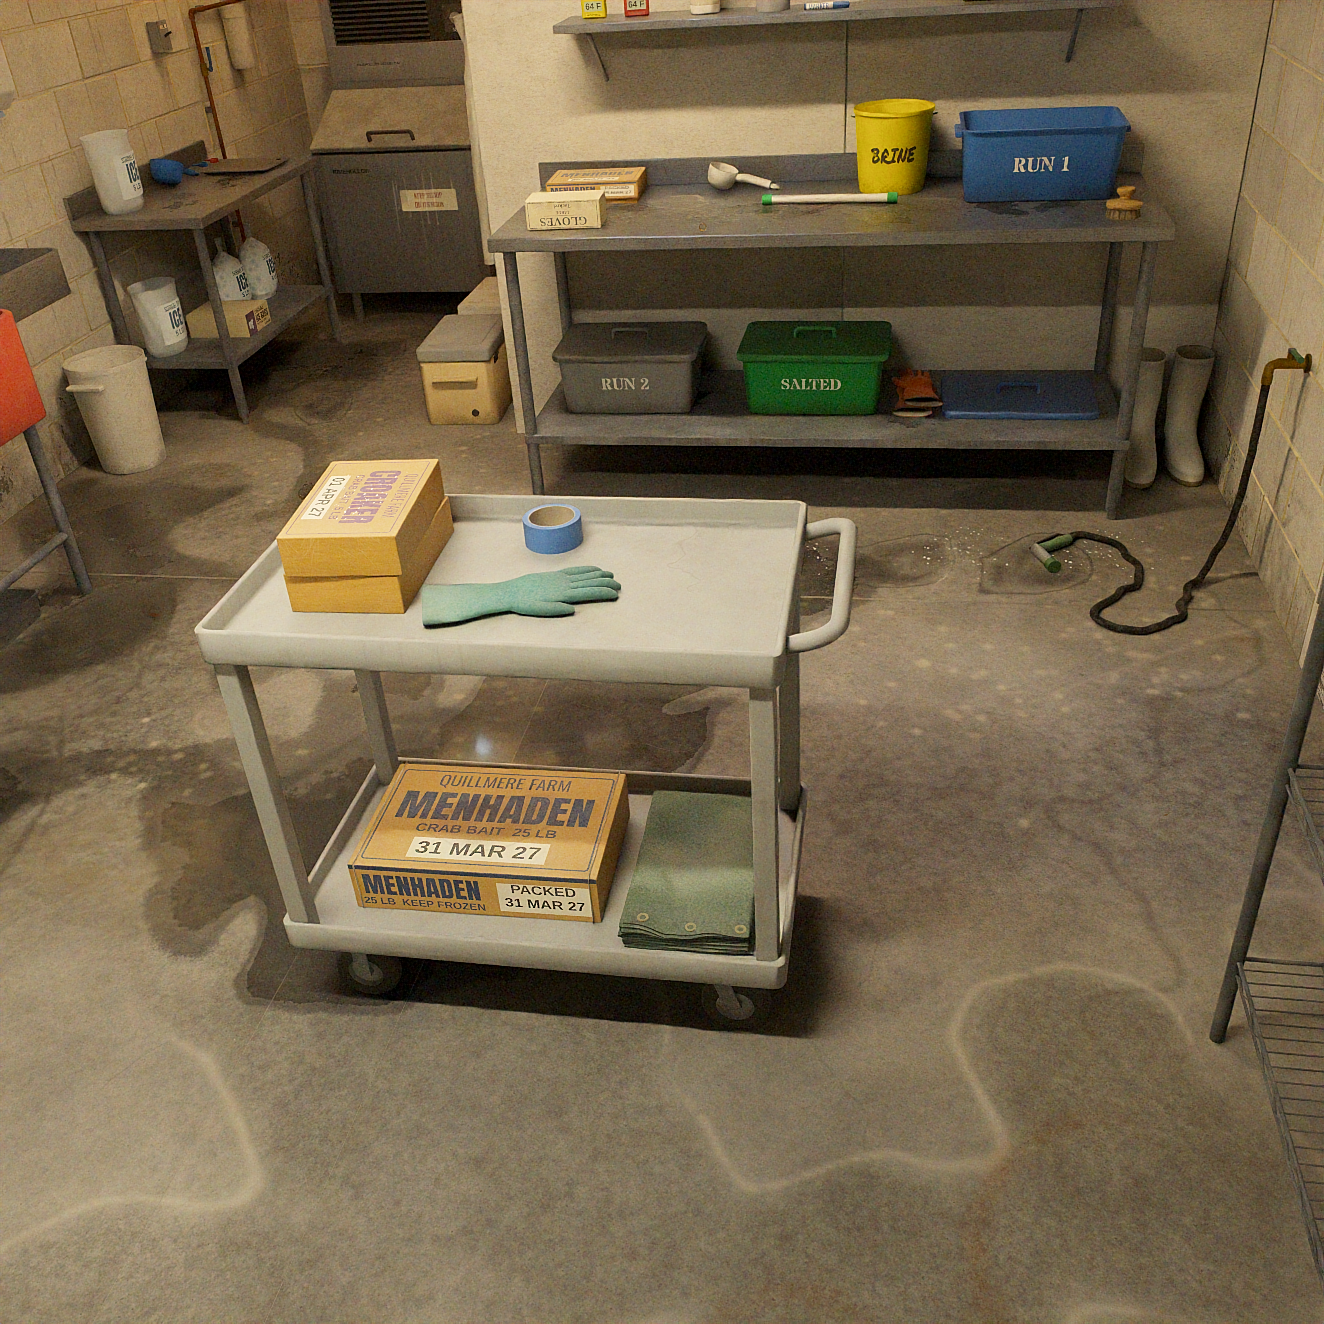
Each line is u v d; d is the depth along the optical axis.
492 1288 1.883
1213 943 2.369
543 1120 2.129
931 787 2.809
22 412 3.454
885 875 2.580
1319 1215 1.899
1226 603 3.385
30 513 4.372
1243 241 3.786
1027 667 3.186
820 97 3.903
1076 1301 1.811
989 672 3.178
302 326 6.010
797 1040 2.238
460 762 2.612
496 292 5.225
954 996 2.300
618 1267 1.898
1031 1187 1.967
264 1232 1.985
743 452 4.431
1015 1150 2.024
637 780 2.552
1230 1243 1.870
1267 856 1.944
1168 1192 1.946
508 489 4.292
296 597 2.006
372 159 5.544
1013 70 3.771
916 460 4.284
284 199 6.174
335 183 5.631
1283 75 3.456
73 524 4.273
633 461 4.425
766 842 1.958
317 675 3.365
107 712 3.276
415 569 2.038
